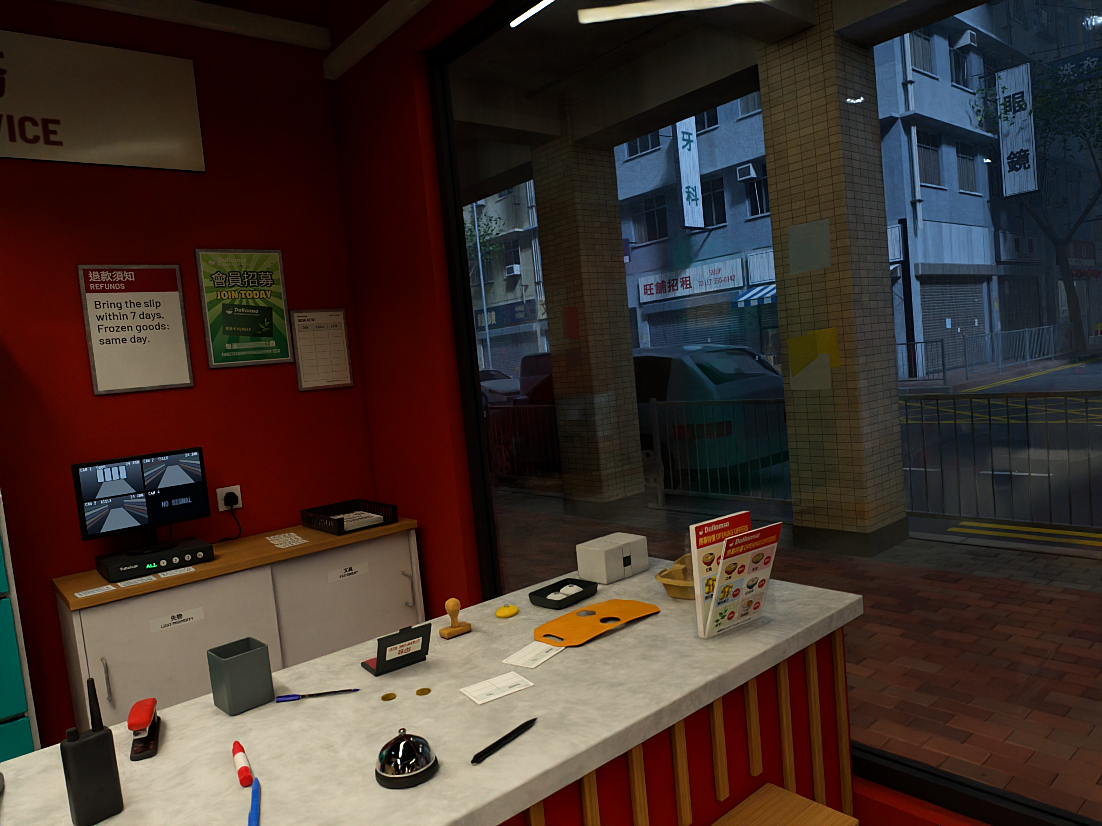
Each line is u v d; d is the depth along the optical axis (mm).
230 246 2880
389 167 2854
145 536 2537
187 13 2736
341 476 3161
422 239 2735
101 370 2586
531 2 2280
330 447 3131
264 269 2950
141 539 2535
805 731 1474
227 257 2860
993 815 1481
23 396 2450
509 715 1166
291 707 1269
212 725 1226
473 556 2802
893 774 1637
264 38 2959
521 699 1218
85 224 2568
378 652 1340
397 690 1299
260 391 2949
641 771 1158
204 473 2635
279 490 2993
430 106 2701
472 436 2745
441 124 2672
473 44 2540
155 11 2666
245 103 2918
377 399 3148
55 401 2508
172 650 2368
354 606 2791
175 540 2666
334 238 3150
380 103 2851
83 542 2556
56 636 2501
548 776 1003
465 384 2740
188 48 2785
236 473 2887
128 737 1208
